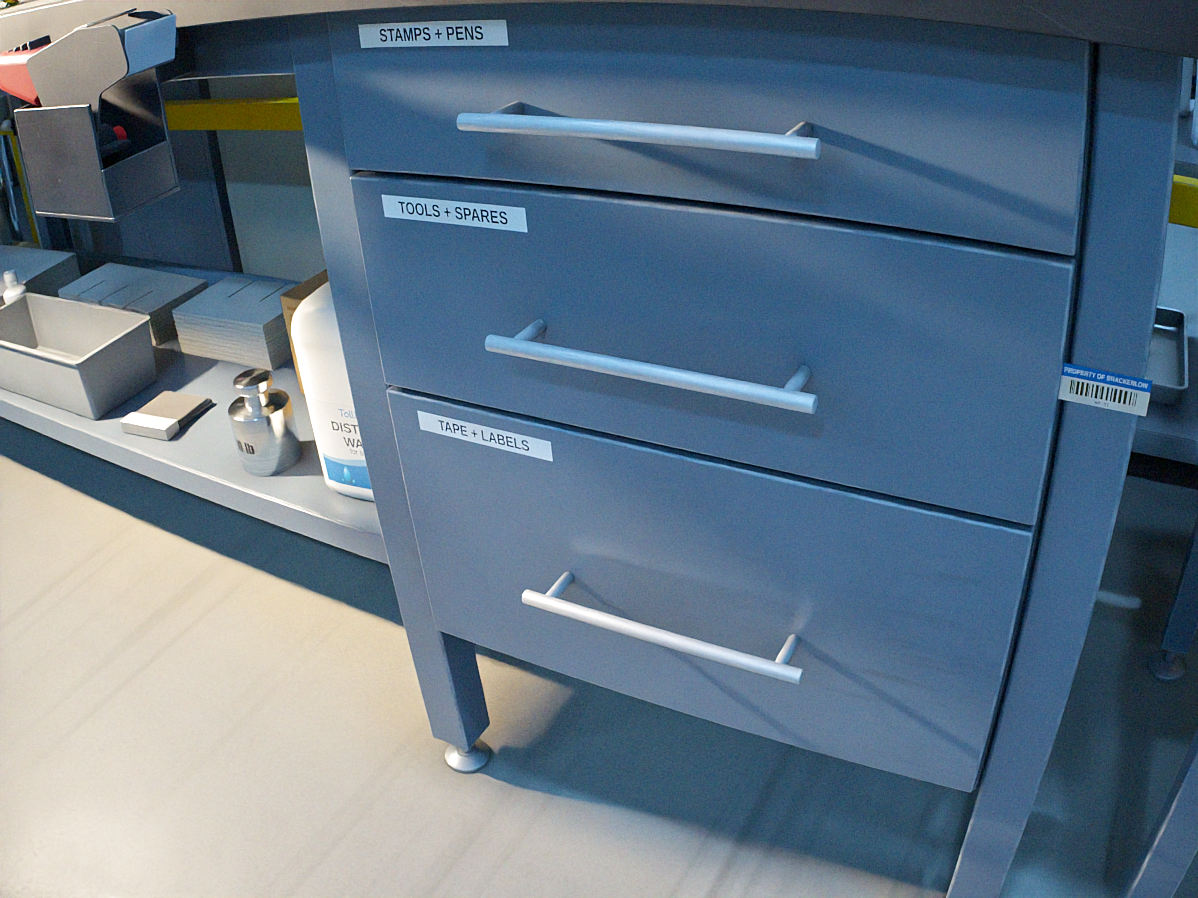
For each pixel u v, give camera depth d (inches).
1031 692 28.88
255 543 62.54
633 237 27.79
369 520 49.19
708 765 45.67
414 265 32.03
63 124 30.00
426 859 41.90
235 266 92.41
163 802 44.59
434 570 38.86
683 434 30.15
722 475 30.18
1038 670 28.40
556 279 29.68
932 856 39.75
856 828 41.64
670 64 24.82
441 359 33.39
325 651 53.84
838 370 26.71
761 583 31.42
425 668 43.21
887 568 28.89
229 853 42.05
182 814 43.98
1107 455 24.37
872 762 32.84
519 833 43.00
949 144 22.43
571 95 26.56
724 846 41.61
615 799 44.37
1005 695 29.48
